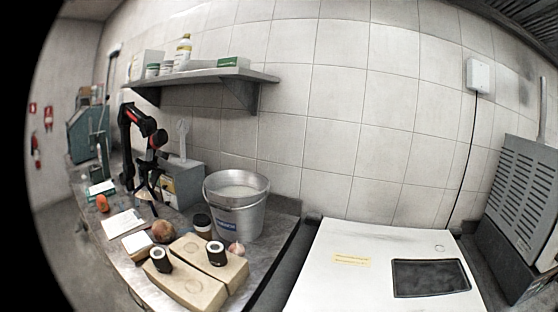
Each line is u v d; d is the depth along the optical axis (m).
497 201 0.536
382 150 0.754
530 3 0.206
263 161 0.867
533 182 0.327
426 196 0.745
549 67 0.401
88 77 1.272
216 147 0.911
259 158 0.869
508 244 0.376
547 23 0.205
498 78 0.564
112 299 0.469
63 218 0.660
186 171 0.745
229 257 0.476
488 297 0.292
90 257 0.631
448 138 0.684
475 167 0.670
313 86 0.764
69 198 1.005
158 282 0.294
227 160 0.910
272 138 0.839
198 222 0.535
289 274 0.506
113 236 0.383
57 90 0.671
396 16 0.634
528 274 0.203
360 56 0.704
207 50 0.832
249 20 0.761
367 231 0.710
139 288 0.269
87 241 0.752
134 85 0.634
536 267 0.187
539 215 0.257
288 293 0.432
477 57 0.578
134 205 0.627
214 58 0.831
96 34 1.109
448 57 0.619
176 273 0.347
